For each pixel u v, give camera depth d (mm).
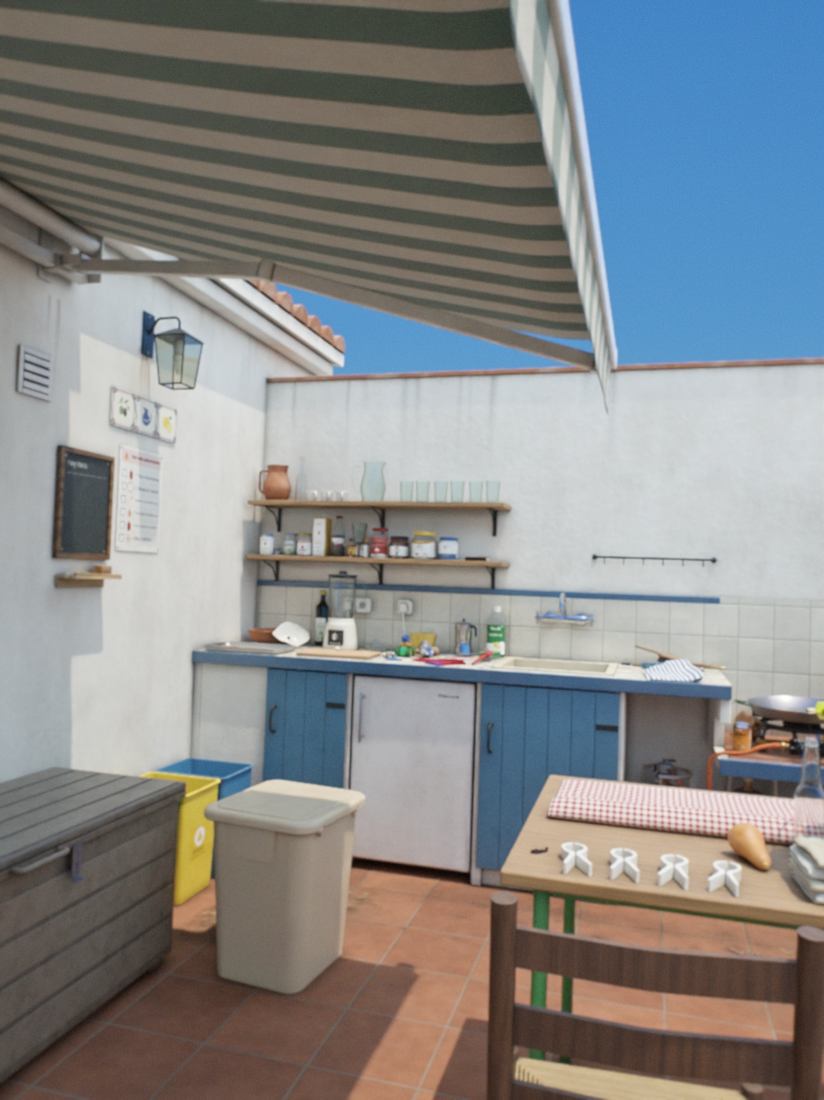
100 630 3155
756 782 3572
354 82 1263
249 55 1263
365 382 4303
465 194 1576
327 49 1191
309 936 2533
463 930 2979
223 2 1138
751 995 963
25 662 2778
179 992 2475
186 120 1562
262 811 2554
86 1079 2042
